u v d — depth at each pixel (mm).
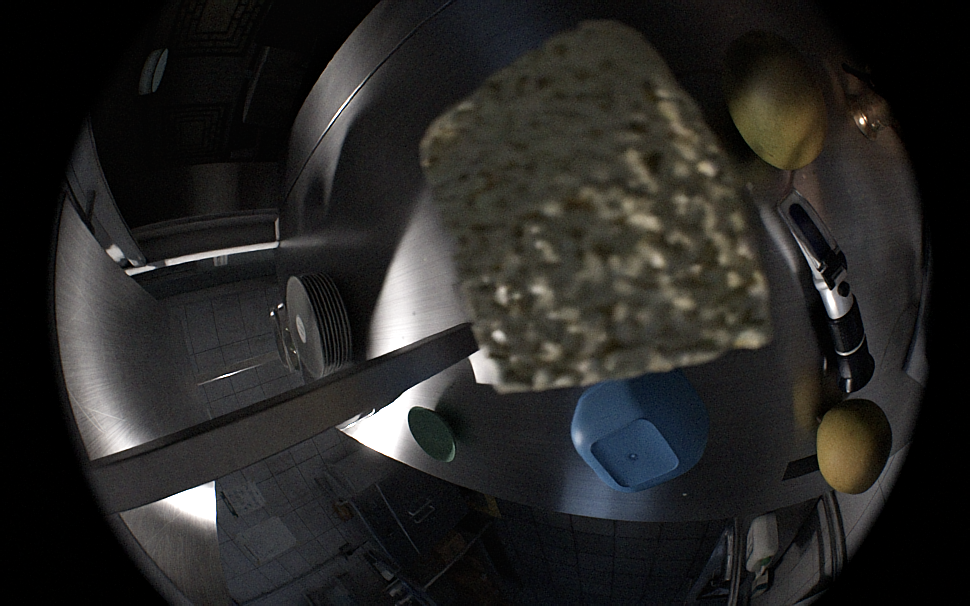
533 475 255
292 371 1473
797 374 103
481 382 260
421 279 289
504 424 263
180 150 2128
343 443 1639
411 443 381
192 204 369
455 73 214
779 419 112
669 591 935
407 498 1349
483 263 67
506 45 178
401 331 328
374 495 1209
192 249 407
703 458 153
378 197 309
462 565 1847
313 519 1240
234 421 82
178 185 324
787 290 106
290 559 942
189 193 357
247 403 1165
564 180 52
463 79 210
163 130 1424
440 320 284
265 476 1101
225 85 1778
